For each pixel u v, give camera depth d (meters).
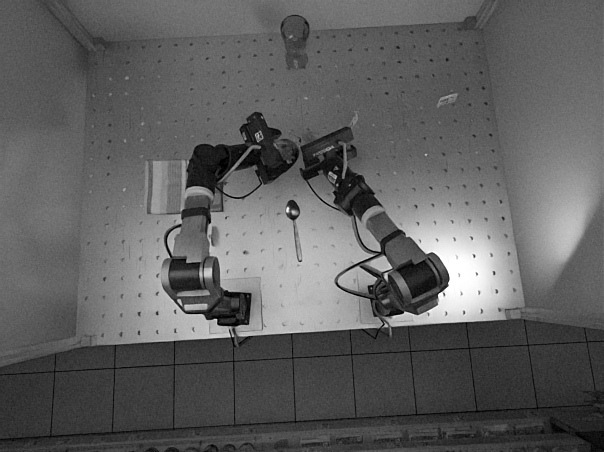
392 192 1.142
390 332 1.055
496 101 1.174
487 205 1.135
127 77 1.213
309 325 1.076
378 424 1.756
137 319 1.079
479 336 1.937
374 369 1.910
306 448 1.531
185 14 1.131
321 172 0.917
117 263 1.107
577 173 0.846
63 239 1.042
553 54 0.902
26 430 1.863
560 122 0.891
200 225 0.709
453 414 1.872
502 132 1.150
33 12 0.981
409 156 1.174
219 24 1.181
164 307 1.085
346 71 1.210
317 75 1.208
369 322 1.069
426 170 1.154
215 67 1.213
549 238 0.957
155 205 1.120
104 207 1.135
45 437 1.858
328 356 1.921
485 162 1.158
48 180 0.996
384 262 1.106
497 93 1.165
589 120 0.802
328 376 1.905
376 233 0.744
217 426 1.865
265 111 1.187
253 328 1.067
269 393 1.891
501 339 1.935
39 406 1.882
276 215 1.131
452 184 1.146
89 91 1.199
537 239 1.007
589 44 0.790
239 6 1.113
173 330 1.074
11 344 0.843
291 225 1.125
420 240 1.121
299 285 1.107
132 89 1.200
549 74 0.920
